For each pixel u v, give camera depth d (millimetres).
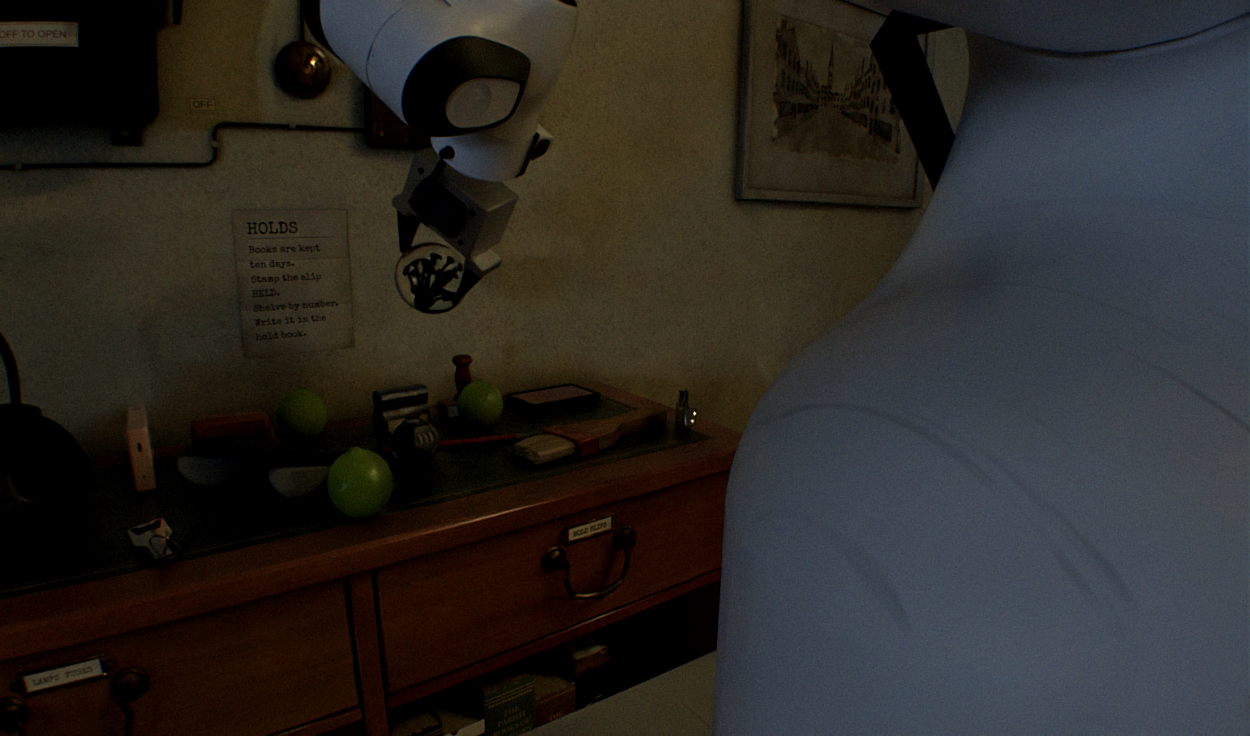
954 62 1611
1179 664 62
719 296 1281
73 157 658
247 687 530
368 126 829
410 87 497
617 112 1066
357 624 581
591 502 694
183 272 750
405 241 755
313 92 789
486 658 678
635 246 1139
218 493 635
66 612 429
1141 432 72
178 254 743
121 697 457
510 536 661
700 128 1174
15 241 639
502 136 614
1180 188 97
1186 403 73
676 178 1163
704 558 843
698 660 411
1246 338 77
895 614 77
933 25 114
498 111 558
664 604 1010
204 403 791
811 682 87
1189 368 76
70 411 703
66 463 513
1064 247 104
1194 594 62
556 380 1096
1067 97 114
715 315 1284
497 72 522
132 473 623
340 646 575
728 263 1278
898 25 123
